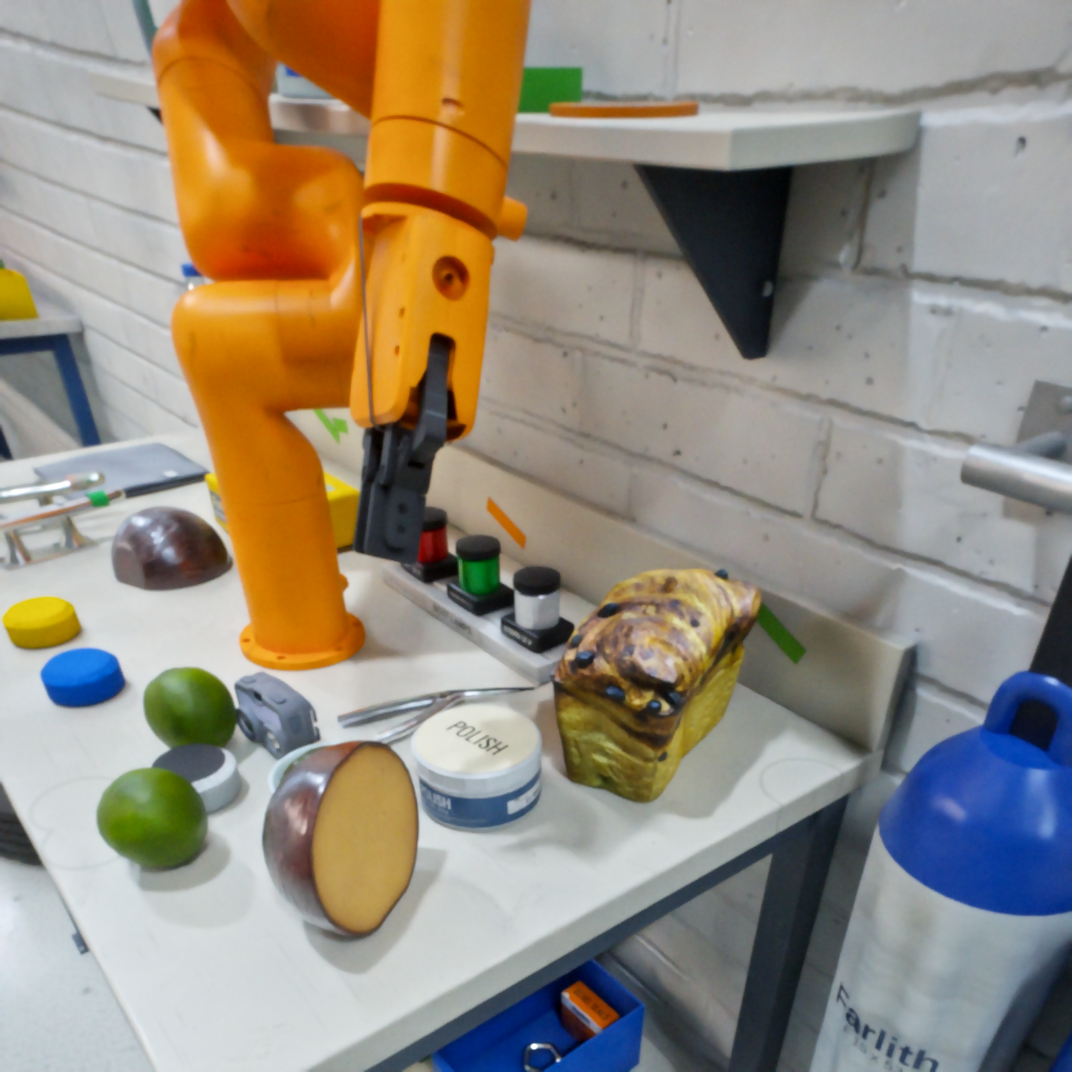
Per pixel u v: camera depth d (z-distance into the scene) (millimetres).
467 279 485
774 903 879
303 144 1144
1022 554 631
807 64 624
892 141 573
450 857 673
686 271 761
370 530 532
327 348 733
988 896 583
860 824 845
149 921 622
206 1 736
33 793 734
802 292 685
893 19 580
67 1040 1659
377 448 546
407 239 476
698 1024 1215
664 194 601
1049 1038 773
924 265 609
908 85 582
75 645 927
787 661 811
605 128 564
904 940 651
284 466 787
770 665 829
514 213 518
